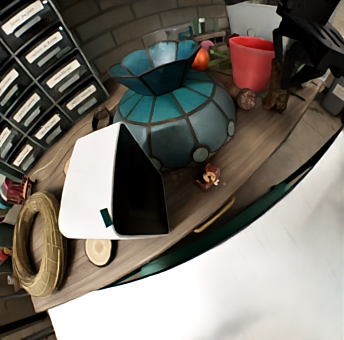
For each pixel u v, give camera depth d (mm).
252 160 166
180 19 407
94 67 395
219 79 272
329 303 74
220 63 285
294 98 203
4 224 410
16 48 119
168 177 182
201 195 161
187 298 155
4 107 171
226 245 185
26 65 152
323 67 58
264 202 698
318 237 141
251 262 162
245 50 158
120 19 307
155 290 170
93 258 139
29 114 220
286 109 194
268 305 117
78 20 232
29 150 265
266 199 703
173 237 144
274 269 145
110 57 402
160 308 152
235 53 180
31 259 155
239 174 162
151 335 125
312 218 160
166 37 452
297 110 188
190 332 121
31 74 167
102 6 236
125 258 141
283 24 85
